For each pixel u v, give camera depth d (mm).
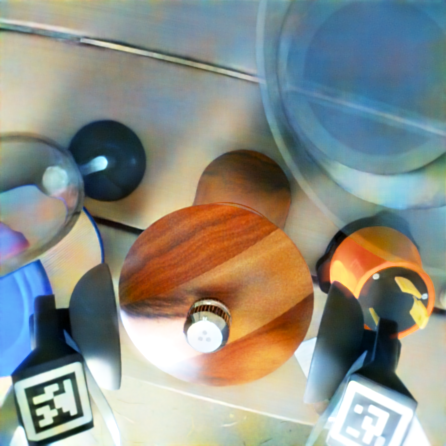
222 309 150
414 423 115
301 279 160
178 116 339
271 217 221
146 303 161
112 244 366
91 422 126
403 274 281
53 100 343
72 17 327
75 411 123
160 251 158
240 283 154
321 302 364
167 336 161
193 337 142
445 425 383
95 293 140
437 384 373
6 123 350
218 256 154
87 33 330
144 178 352
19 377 112
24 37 333
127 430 1238
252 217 157
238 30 321
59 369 118
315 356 138
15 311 273
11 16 330
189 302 155
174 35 325
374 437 121
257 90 330
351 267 307
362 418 122
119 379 141
